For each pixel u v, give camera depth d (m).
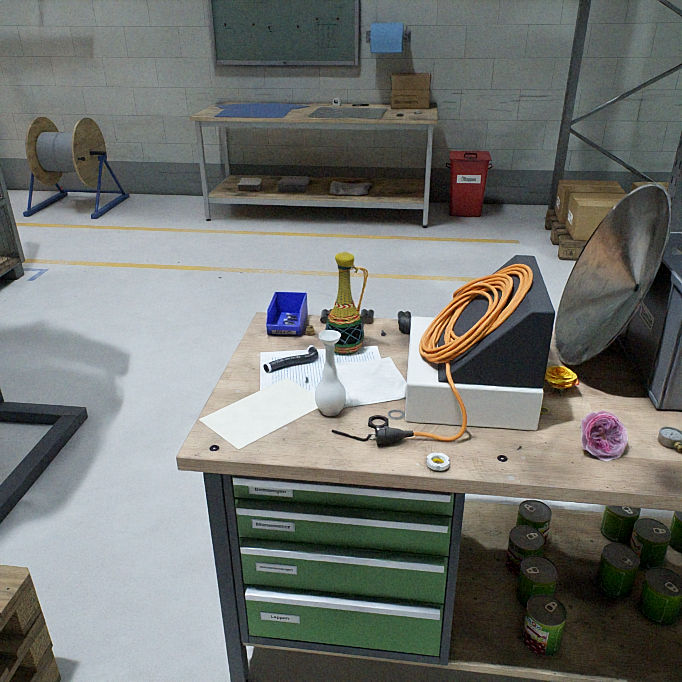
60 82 6.159
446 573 1.586
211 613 2.146
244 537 1.624
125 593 2.221
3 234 4.605
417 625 1.685
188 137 6.241
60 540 2.439
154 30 5.832
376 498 1.504
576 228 4.780
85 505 2.602
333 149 6.112
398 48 5.411
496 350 1.451
